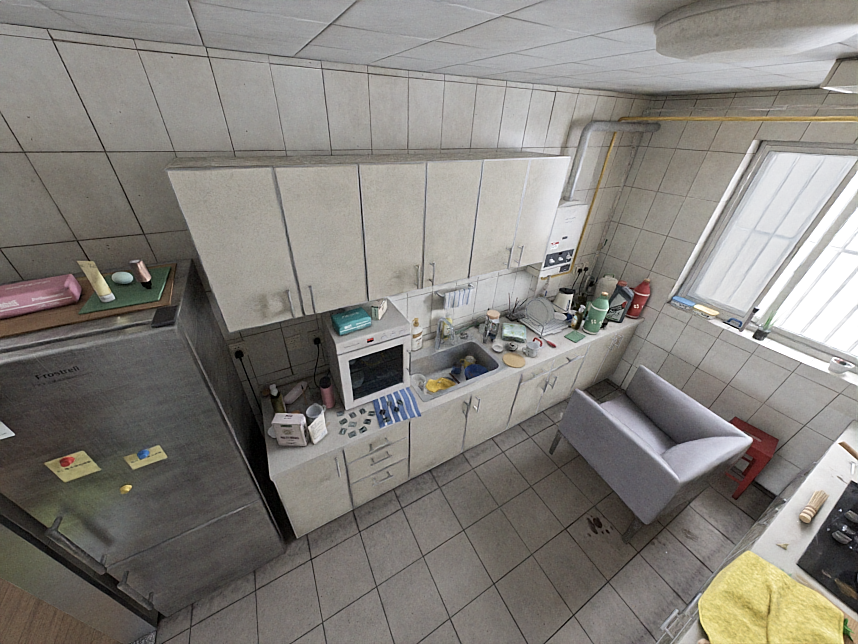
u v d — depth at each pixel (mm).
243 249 1166
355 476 1796
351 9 657
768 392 2119
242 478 1354
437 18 695
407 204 1399
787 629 1035
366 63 1292
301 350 1879
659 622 1630
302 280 1336
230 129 1226
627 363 2950
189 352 991
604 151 2305
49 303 953
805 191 1871
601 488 2215
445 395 1882
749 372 2182
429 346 2287
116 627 1420
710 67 1170
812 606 1080
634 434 1780
